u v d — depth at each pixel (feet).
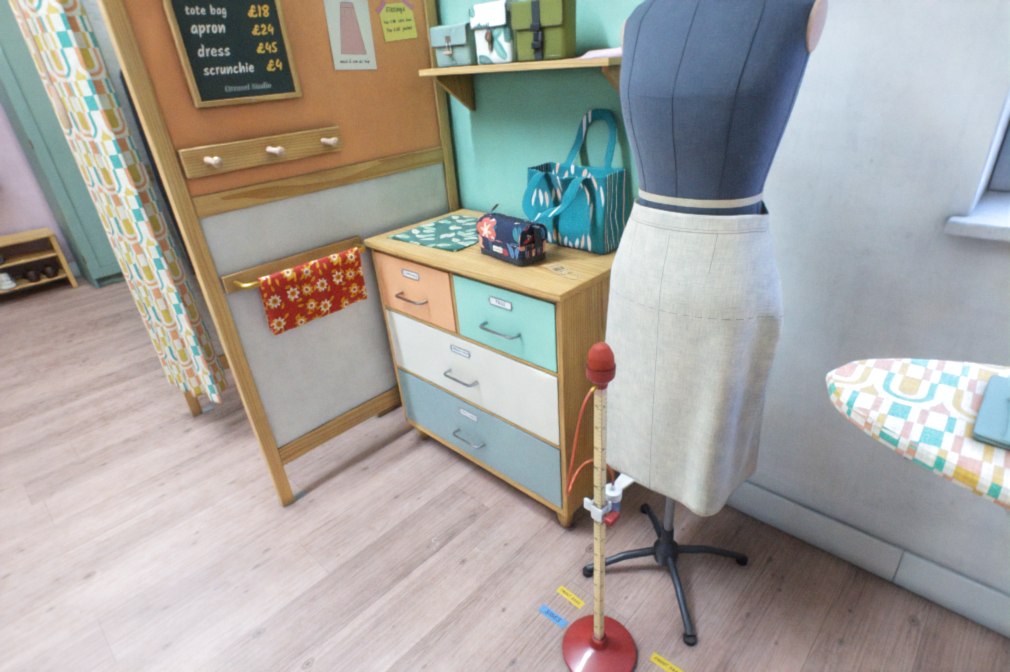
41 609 5.266
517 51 5.086
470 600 5.026
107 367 9.732
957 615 4.575
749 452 4.227
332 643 4.744
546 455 5.251
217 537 5.935
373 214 6.096
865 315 4.223
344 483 6.566
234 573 5.488
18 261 12.913
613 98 4.968
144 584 5.445
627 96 3.247
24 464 7.351
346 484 6.548
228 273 5.133
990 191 4.057
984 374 2.547
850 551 5.042
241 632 4.899
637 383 3.980
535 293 4.413
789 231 4.368
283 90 4.990
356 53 5.443
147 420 8.103
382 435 7.368
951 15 3.261
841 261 4.192
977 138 3.392
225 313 5.181
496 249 4.999
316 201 5.569
